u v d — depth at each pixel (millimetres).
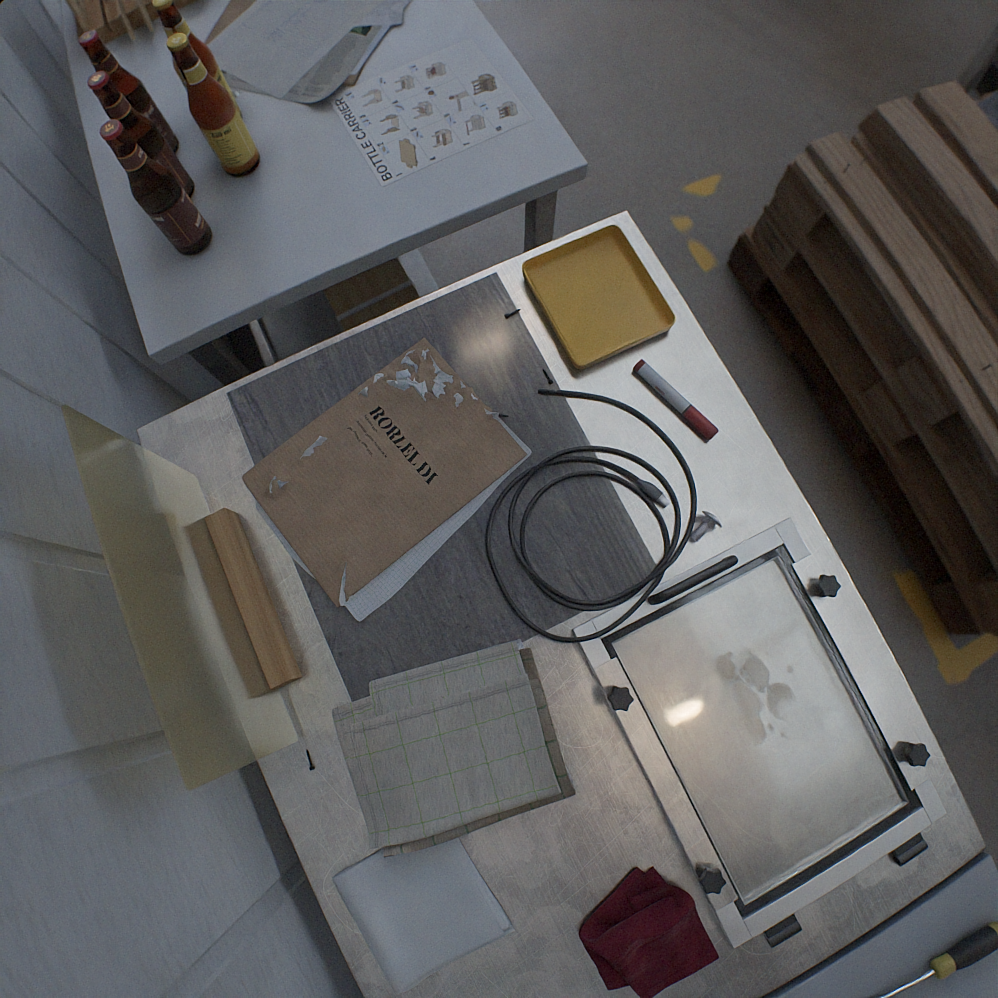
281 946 590
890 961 631
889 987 624
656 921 628
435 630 718
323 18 953
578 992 631
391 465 758
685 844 649
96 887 403
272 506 747
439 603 725
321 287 873
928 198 1242
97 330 859
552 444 768
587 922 641
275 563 738
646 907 644
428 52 939
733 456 766
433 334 802
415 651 713
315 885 657
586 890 656
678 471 762
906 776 662
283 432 773
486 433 765
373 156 891
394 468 757
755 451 767
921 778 661
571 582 730
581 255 826
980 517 1255
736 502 753
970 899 644
